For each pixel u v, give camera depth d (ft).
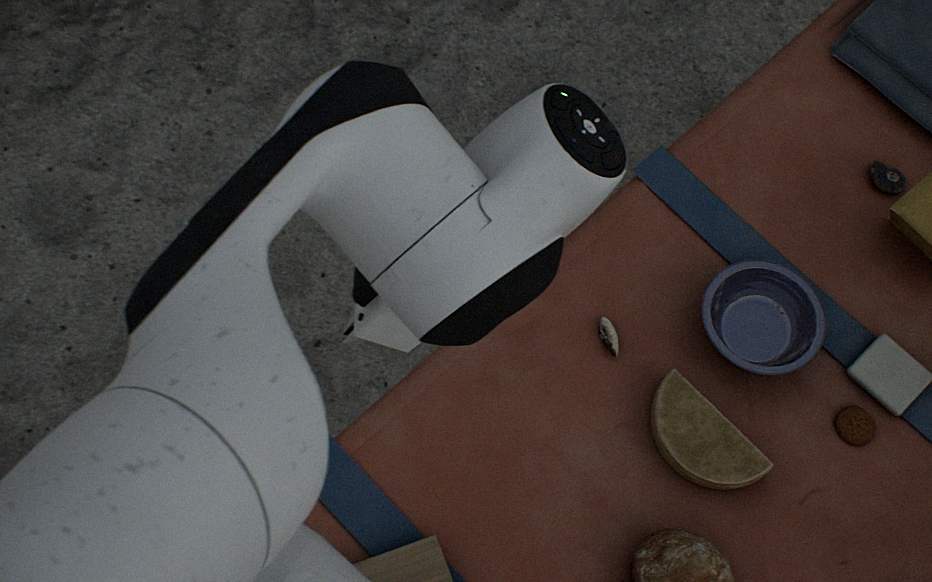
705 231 4.595
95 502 1.660
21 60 6.797
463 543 4.061
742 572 4.085
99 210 6.440
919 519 4.187
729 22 7.211
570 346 4.372
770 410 4.332
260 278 2.060
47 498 1.656
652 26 7.164
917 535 4.162
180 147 6.629
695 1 7.260
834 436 4.305
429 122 2.482
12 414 5.951
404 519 4.069
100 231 6.390
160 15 6.980
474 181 2.475
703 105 6.954
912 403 4.365
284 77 6.858
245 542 1.796
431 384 4.273
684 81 7.015
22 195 6.449
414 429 4.204
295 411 1.918
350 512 4.062
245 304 1.999
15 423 5.933
